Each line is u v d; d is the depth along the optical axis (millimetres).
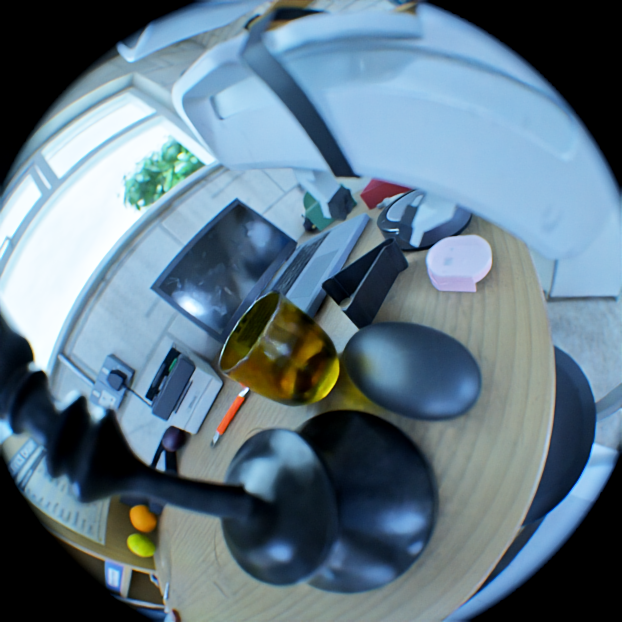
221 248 409
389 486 63
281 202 659
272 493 51
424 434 87
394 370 93
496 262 106
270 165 83
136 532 141
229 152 81
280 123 53
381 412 116
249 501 51
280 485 53
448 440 75
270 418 188
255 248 446
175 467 272
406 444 79
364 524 51
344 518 55
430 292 145
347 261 286
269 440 79
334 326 212
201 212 479
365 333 128
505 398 63
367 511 56
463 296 118
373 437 89
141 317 386
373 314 174
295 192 700
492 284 102
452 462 66
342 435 97
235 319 408
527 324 70
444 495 56
